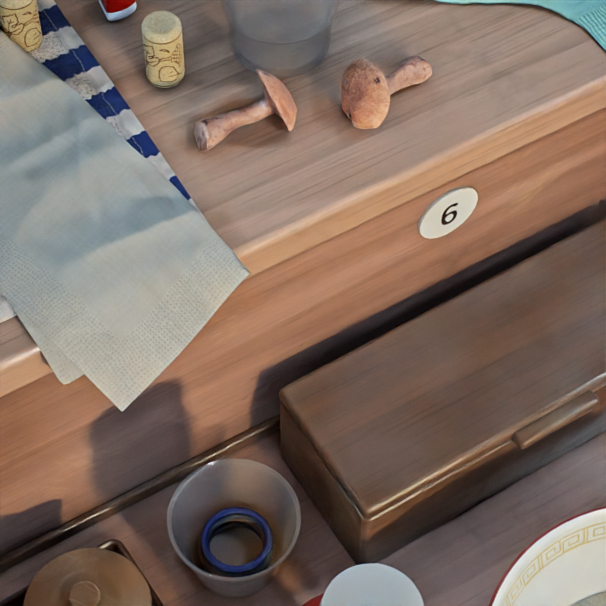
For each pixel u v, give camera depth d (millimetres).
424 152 880
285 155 878
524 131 904
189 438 998
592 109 927
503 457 975
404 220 938
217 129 867
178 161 875
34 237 837
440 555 996
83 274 824
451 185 937
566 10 937
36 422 887
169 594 979
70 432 915
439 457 941
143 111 894
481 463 962
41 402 874
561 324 994
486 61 918
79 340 811
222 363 949
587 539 924
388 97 867
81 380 879
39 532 985
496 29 932
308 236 864
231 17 935
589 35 930
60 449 923
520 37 929
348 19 935
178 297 824
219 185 866
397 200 886
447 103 900
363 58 918
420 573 989
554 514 1012
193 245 826
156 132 886
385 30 931
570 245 1028
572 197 1032
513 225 1017
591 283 1012
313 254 911
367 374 972
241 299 906
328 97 902
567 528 911
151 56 882
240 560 992
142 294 823
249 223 852
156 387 929
